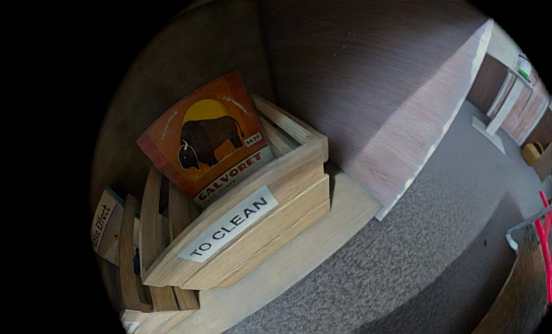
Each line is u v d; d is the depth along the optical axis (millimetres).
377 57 149
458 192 526
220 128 281
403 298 342
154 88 128
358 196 412
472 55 56
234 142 334
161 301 130
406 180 275
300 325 311
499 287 288
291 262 323
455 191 528
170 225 197
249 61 302
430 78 119
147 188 151
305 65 264
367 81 195
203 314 228
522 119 759
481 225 440
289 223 273
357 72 194
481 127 948
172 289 190
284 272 311
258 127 357
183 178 271
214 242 153
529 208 465
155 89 133
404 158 247
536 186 601
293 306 339
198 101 197
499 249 373
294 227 302
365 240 436
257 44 267
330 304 344
